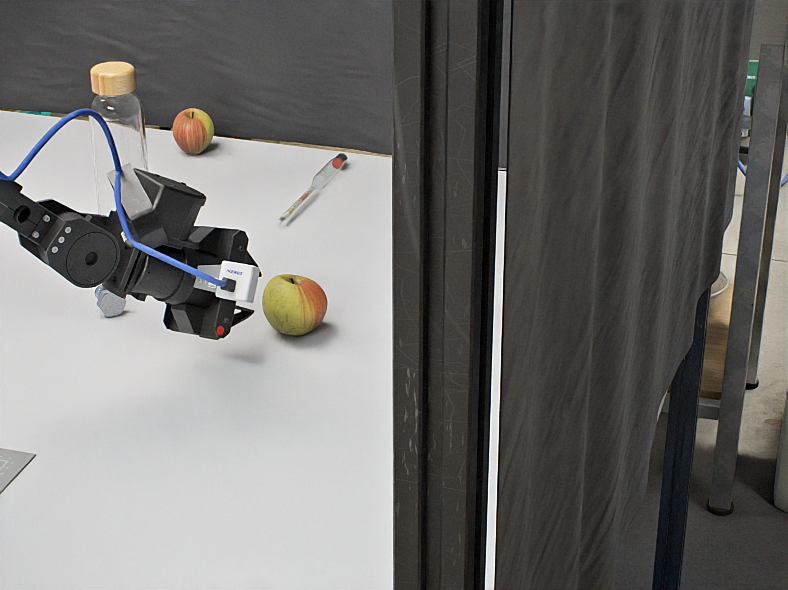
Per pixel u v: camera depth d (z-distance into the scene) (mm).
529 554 880
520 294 724
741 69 1803
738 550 2780
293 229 1918
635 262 1112
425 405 733
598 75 840
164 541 1323
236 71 2168
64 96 2291
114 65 1772
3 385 1567
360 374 1586
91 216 1440
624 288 1073
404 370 720
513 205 680
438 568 777
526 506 827
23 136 2217
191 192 1485
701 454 3071
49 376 1584
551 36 732
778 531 2833
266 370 1594
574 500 974
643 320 1231
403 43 647
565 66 772
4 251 1861
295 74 2144
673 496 2189
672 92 1174
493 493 1389
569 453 939
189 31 2164
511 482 766
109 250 1441
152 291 1502
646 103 1051
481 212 682
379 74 2099
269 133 2197
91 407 1527
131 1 2174
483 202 683
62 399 1541
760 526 2847
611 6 850
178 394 1550
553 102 761
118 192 1469
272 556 1304
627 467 1281
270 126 2191
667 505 2189
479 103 650
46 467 1429
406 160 671
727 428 2797
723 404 2778
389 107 2115
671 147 1211
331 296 1749
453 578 766
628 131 1001
